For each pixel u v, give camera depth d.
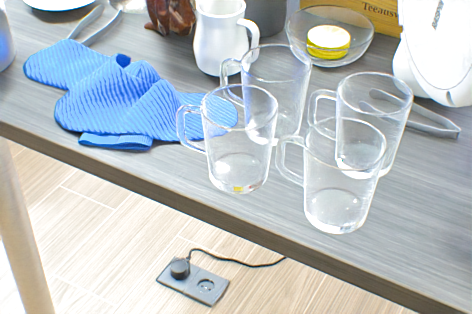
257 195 0.693
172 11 0.907
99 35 0.920
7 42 0.855
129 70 0.806
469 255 0.636
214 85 0.844
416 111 0.801
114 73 0.793
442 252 0.638
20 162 1.854
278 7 0.913
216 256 1.594
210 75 0.861
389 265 0.625
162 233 1.659
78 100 0.782
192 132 0.765
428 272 0.619
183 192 0.695
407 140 0.765
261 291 1.528
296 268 1.580
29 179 1.802
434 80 0.578
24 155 1.876
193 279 1.539
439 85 0.571
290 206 0.682
